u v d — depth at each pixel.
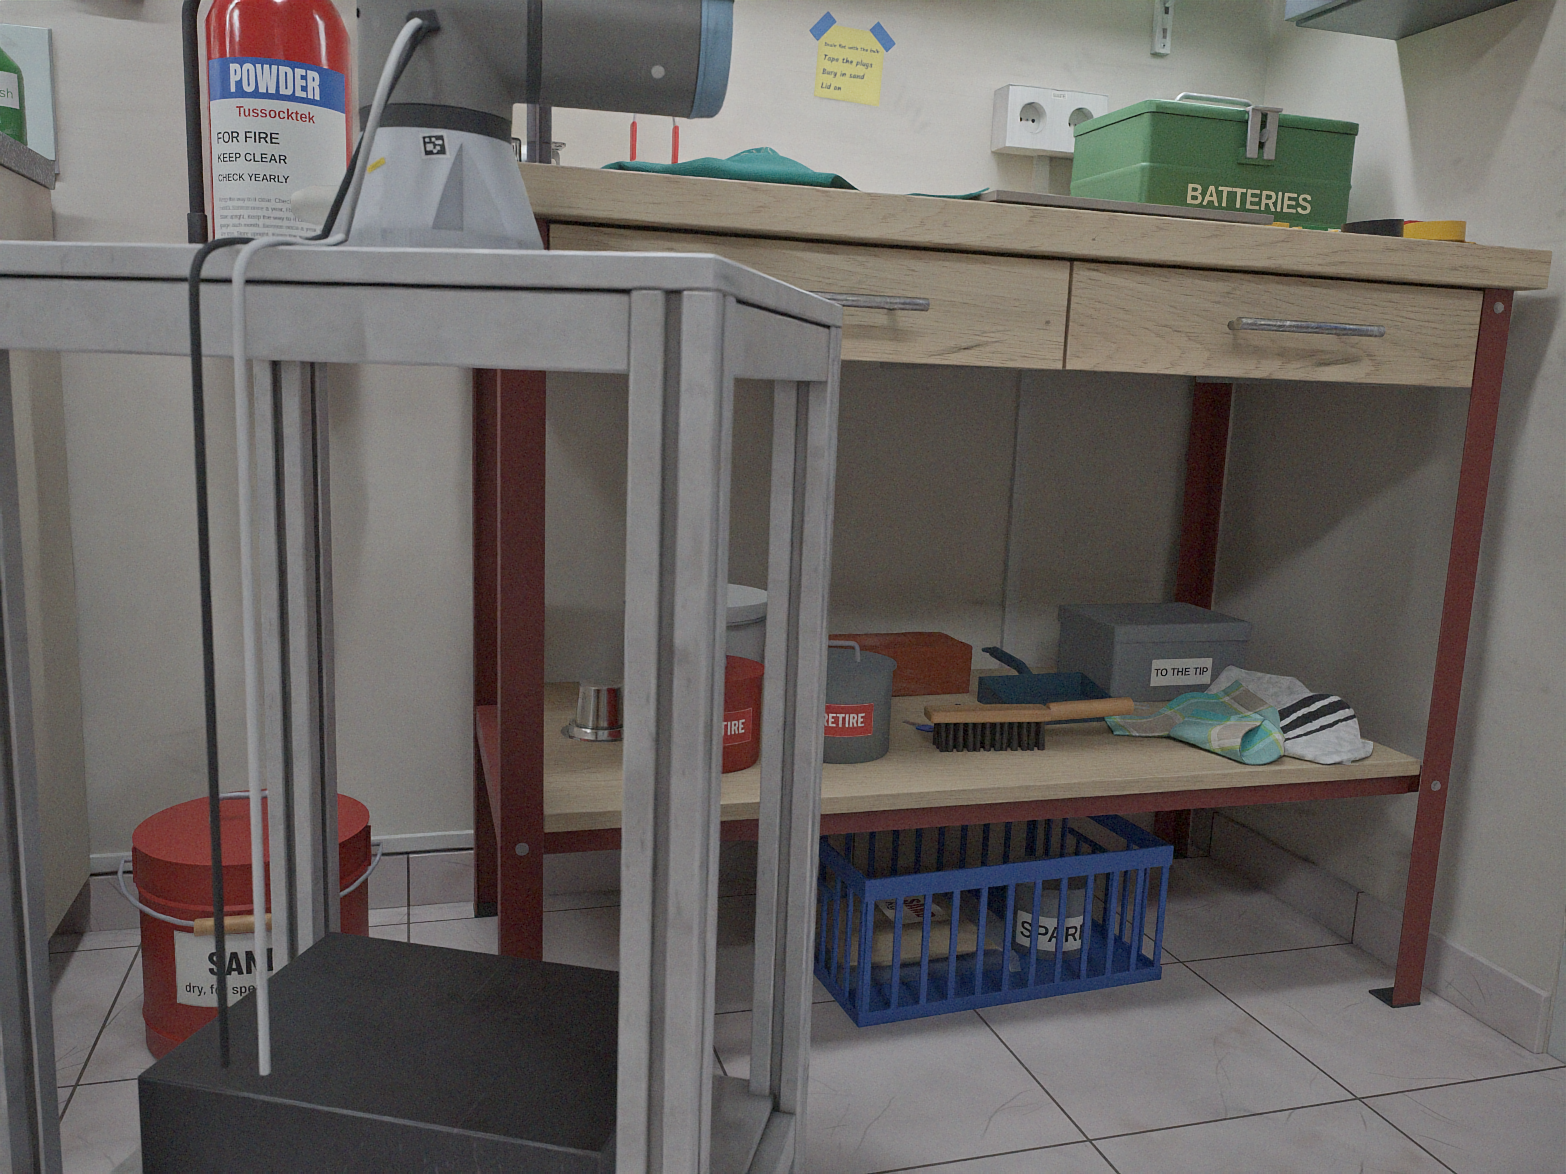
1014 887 1.406
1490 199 1.419
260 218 1.297
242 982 1.209
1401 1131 1.210
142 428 1.452
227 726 1.536
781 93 1.595
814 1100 1.224
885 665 1.337
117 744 1.503
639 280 0.566
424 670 1.592
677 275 0.562
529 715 1.105
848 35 1.606
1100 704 1.400
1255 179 1.520
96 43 1.374
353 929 1.290
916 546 1.757
